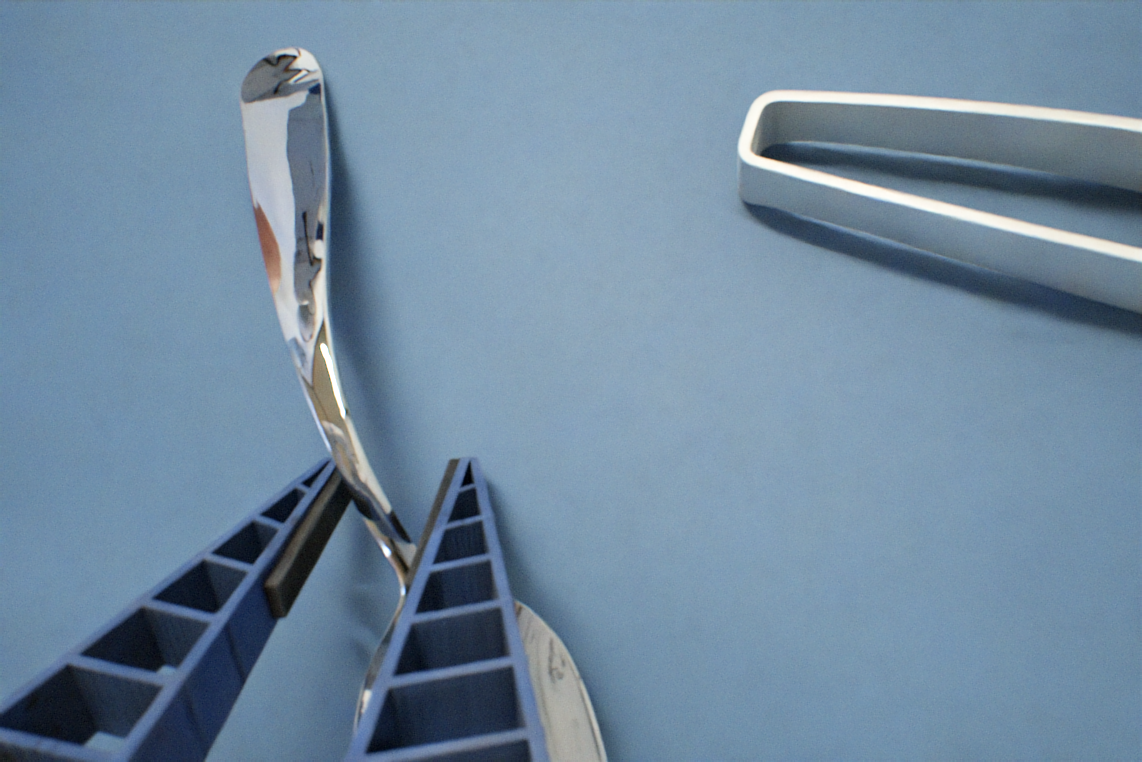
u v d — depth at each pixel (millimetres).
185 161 159
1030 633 105
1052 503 108
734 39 138
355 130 151
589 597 119
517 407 129
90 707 82
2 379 154
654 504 120
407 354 136
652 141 137
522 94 145
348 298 142
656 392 125
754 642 112
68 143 167
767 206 129
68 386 150
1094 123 104
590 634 117
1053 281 111
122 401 147
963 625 107
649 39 142
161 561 136
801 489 116
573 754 107
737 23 139
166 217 156
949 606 108
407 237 142
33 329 156
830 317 122
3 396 153
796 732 108
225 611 86
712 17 140
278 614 96
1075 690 102
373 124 151
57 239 161
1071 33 125
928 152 121
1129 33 123
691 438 121
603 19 145
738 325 124
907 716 105
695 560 117
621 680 114
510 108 145
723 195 131
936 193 123
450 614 85
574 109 142
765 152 131
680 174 134
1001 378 114
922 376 116
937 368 116
